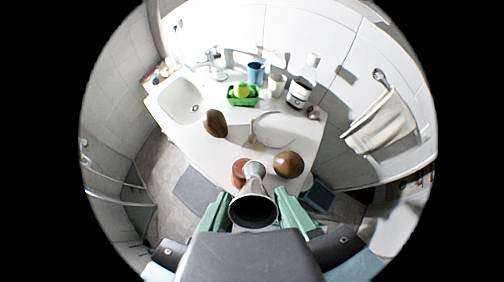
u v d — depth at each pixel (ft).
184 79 1.757
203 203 3.067
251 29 0.941
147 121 3.596
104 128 1.189
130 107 2.374
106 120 1.232
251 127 0.871
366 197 3.165
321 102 1.329
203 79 1.574
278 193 0.319
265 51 1.161
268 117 1.252
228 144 1.086
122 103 1.877
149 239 1.753
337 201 3.231
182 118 1.705
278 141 1.128
